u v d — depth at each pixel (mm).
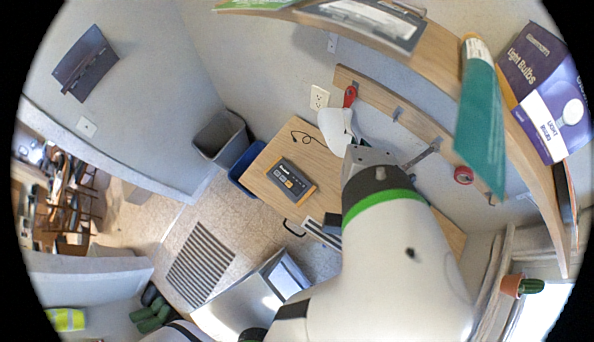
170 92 688
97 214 1259
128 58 364
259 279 441
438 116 302
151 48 437
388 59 281
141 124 619
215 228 1349
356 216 145
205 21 438
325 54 367
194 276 1176
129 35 299
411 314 57
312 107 584
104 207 1310
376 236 112
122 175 608
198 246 1279
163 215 1357
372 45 115
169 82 645
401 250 91
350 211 159
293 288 991
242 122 1040
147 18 317
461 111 66
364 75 351
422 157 393
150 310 871
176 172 1048
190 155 1104
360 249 116
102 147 439
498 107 60
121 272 727
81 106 254
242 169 1243
